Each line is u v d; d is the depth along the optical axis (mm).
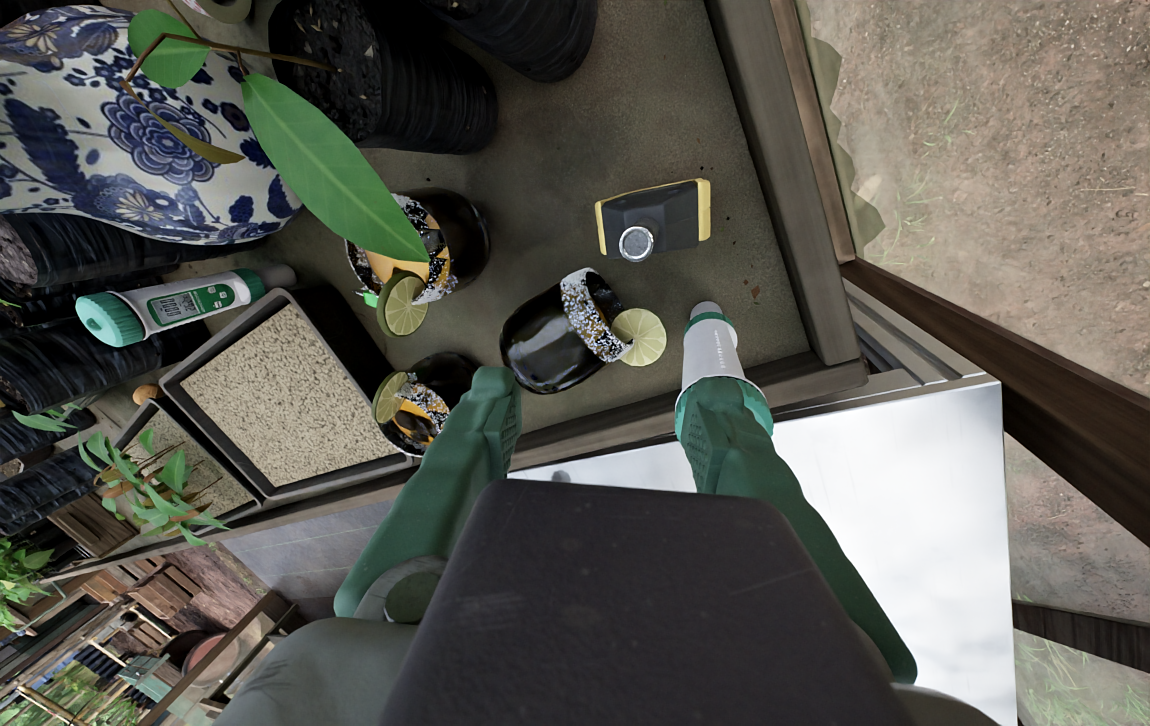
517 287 367
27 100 194
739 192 273
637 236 136
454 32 281
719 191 276
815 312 264
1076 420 308
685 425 138
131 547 1269
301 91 202
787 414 358
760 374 319
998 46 695
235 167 261
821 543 75
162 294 325
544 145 299
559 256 339
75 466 832
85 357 433
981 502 332
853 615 61
